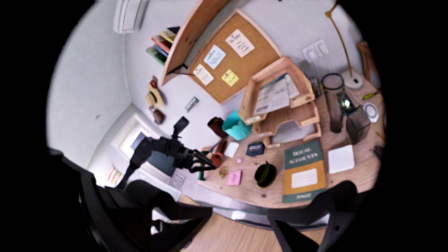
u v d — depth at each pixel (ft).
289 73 1.077
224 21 1.123
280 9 0.601
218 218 0.967
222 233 0.722
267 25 0.949
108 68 2.165
